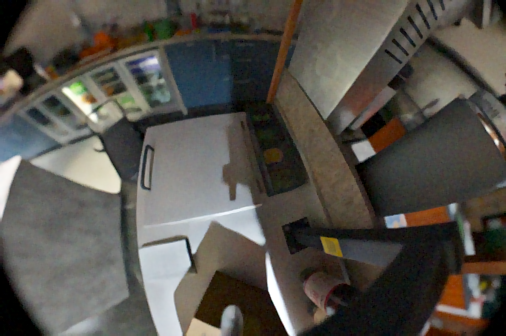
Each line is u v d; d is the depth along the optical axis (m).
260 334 0.099
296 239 0.320
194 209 0.300
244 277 0.263
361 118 0.426
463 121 0.068
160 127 0.391
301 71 0.310
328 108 0.258
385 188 0.207
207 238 0.294
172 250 0.247
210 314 0.110
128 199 0.965
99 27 0.522
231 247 0.295
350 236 0.151
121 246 0.747
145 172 0.313
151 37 0.710
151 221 0.260
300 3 0.183
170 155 0.353
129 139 0.654
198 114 1.604
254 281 0.261
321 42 0.214
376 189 0.228
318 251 0.319
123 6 0.512
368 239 0.117
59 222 0.285
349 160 0.236
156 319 0.155
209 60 1.070
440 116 0.104
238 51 1.075
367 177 0.251
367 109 0.384
